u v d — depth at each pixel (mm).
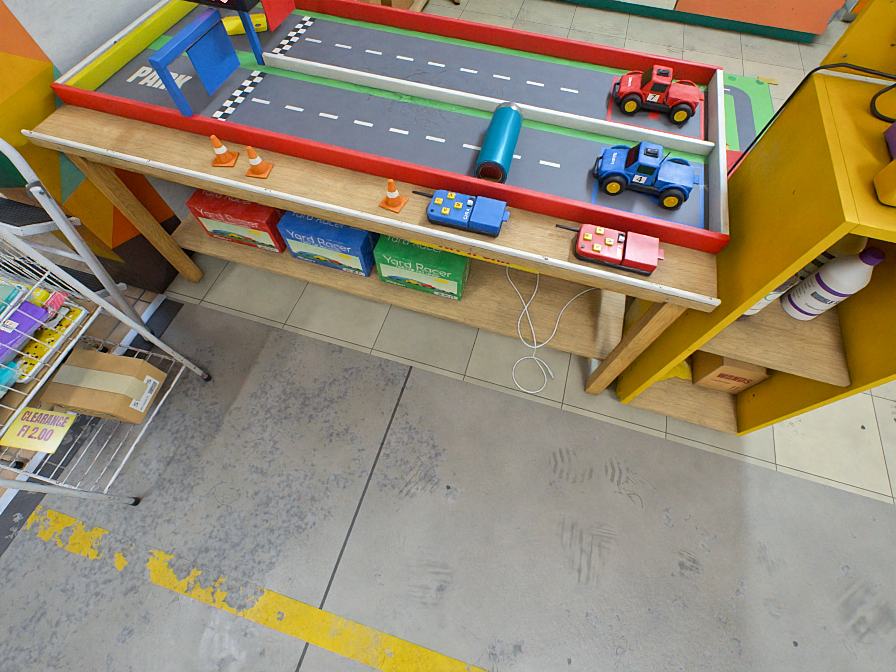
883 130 646
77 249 1050
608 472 1213
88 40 1045
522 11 2498
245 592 1049
